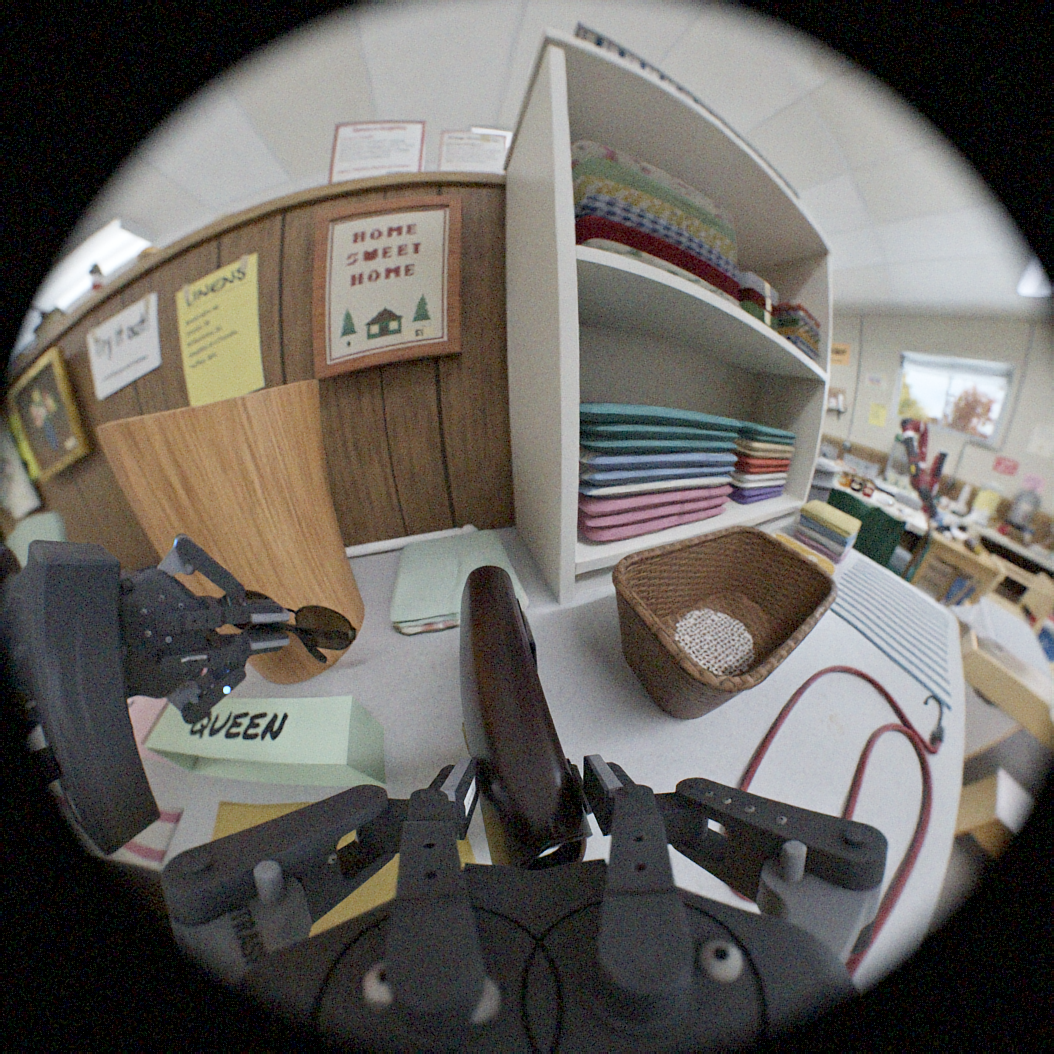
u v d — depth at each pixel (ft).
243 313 0.621
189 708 0.169
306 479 0.646
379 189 0.573
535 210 0.562
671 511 1.236
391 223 0.692
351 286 0.811
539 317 0.787
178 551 0.202
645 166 0.417
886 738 0.276
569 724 0.665
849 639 0.680
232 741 0.260
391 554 1.524
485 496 1.735
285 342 0.849
